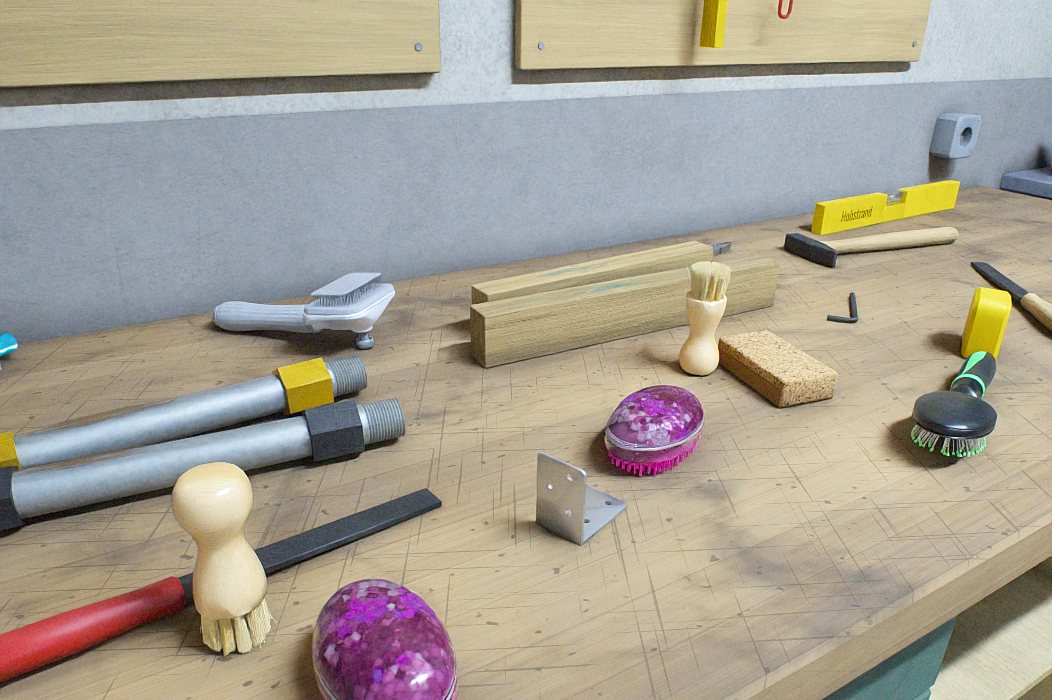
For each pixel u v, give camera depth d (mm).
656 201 1190
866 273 1071
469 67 953
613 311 820
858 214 1285
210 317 880
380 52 871
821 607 468
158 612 441
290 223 909
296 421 592
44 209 773
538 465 519
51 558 496
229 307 828
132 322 858
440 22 913
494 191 1035
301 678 412
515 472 599
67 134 759
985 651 966
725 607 467
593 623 453
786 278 1044
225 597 405
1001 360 809
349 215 943
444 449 628
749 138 1242
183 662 420
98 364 762
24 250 777
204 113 818
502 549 514
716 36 1045
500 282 834
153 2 740
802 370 710
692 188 1219
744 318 906
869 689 561
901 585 487
